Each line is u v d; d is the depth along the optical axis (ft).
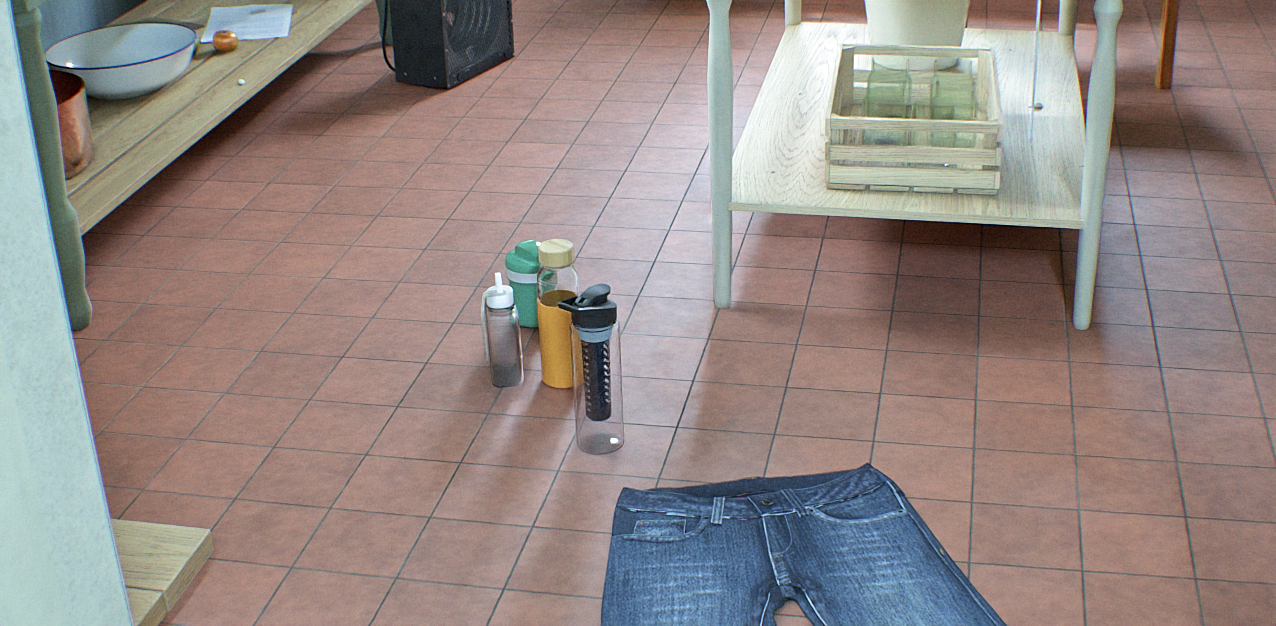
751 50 13.944
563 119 12.493
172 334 9.389
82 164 10.228
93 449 4.930
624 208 10.867
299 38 12.761
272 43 12.668
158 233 10.752
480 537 7.434
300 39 12.734
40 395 4.611
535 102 12.876
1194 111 12.325
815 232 10.420
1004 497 7.592
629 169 11.504
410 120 12.593
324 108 12.932
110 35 12.120
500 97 13.016
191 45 11.625
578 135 12.162
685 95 12.917
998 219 8.915
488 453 8.098
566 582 7.102
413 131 12.364
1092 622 6.711
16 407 4.488
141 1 14.754
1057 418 8.229
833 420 8.286
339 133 12.386
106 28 12.104
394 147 12.064
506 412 8.461
